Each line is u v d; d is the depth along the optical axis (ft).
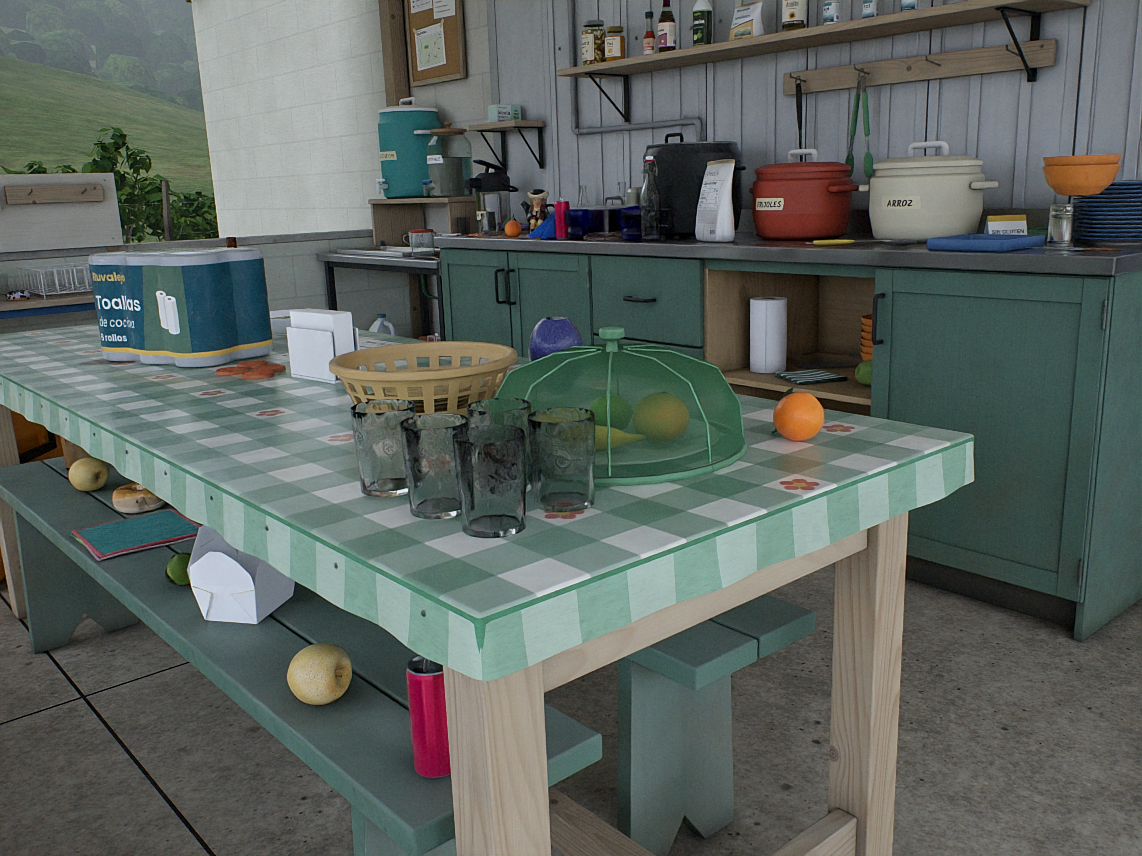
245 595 4.993
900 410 8.442
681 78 12.173
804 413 4.160
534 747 3.139
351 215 18.871
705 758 5.421
